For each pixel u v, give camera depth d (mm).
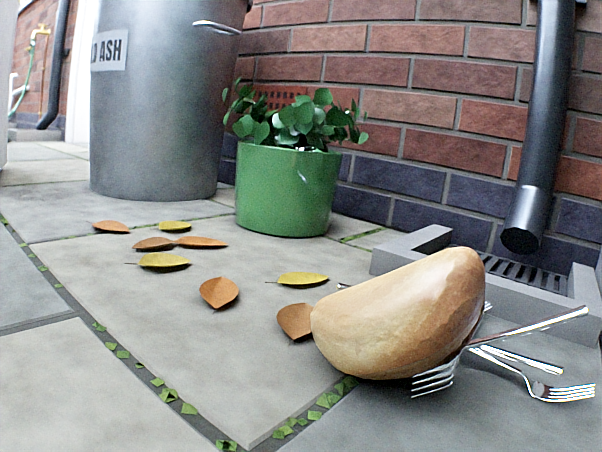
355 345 259
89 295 378
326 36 882
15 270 397
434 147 760
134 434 212
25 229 537
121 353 293
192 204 843
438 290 235
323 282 505
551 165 561
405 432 245
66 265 439
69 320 324
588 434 232
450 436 241
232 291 428
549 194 573
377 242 727
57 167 1128
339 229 786
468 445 231
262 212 670
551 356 353
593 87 551
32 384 231
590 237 587
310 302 442
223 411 249
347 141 886
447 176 755
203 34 759
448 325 233
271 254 588
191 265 504
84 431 204
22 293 351
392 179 827
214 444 220
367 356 254
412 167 795
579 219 598
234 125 625
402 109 792
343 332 266
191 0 716
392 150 820
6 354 253
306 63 927
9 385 222
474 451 225
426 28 732
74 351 281
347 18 842
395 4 765
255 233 686
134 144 777
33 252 464
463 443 233
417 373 264
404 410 269
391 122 816
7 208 629
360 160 870
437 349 239
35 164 1145
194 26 731
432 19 721
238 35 791
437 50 726
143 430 217
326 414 260
